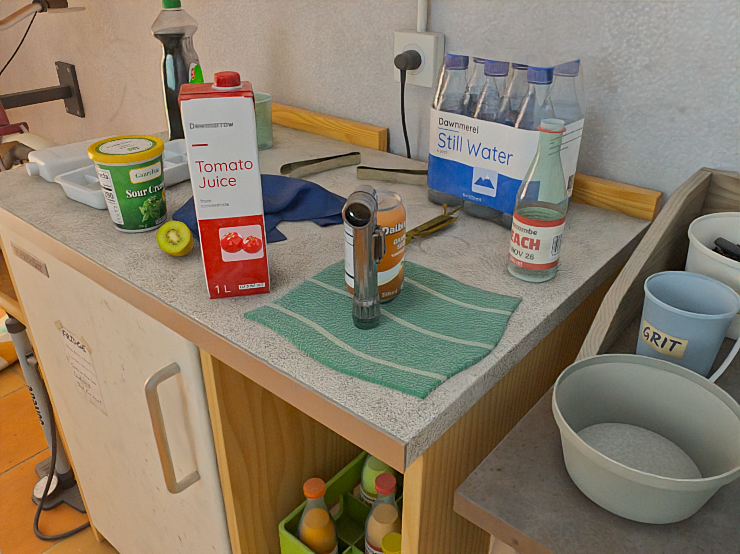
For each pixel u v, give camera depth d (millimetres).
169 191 985
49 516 1533
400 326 646
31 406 1887
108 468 1161
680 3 800
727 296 628
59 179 936
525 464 536
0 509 1552
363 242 591
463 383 568
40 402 1467
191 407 807
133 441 1009
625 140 910
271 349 614
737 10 763
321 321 654
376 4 1102
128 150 810
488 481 519
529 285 725
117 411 1005
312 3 1198
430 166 917
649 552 460
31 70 2107
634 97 880
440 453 568
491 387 608
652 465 529
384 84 1155
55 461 1510
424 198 960
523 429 573
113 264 770
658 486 438
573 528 478
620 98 893
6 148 1606
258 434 847
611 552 460
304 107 1319
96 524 1390
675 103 848
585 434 562
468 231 855
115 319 863
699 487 435
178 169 1000
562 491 510
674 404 549
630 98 884
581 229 860
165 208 871
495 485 515
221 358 649
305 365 592
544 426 577
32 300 1077
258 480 880
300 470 954
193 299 697
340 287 717
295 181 927
